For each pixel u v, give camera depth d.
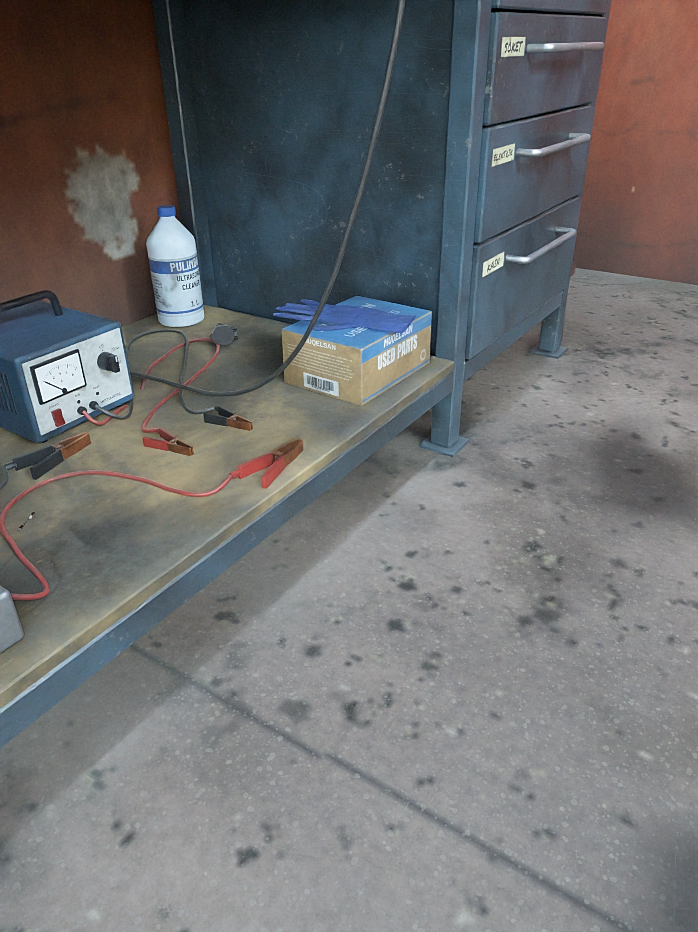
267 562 1.016
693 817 0.674
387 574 0.989
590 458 1.253
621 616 0.910
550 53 1.142
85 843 0.662
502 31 0.986
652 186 2.068
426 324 1.134
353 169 1.182
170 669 0.845
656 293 2.053
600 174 2.133
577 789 0.701
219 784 0.712
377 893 0.619
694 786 0.702
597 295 2.045
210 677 0.833
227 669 0.843
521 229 1.250
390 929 0.593
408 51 1.045
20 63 1.086
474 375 1.571
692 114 1.937
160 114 1.324
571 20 1.176
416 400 1.107
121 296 1.366
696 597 0.938
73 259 1.257
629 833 0.662
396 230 1.186
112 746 0.753
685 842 0.653
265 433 0.977
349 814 0.682
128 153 1.290
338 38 1.097
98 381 0.992
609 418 1.384
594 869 0.634
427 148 1.094
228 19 1.191
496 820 0.675
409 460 1.257
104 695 0.813
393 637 0.884
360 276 1.267
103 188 1.267
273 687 0.819
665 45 1.903
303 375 1.089
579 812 0.680
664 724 0.766
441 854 0.647
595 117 2.073
